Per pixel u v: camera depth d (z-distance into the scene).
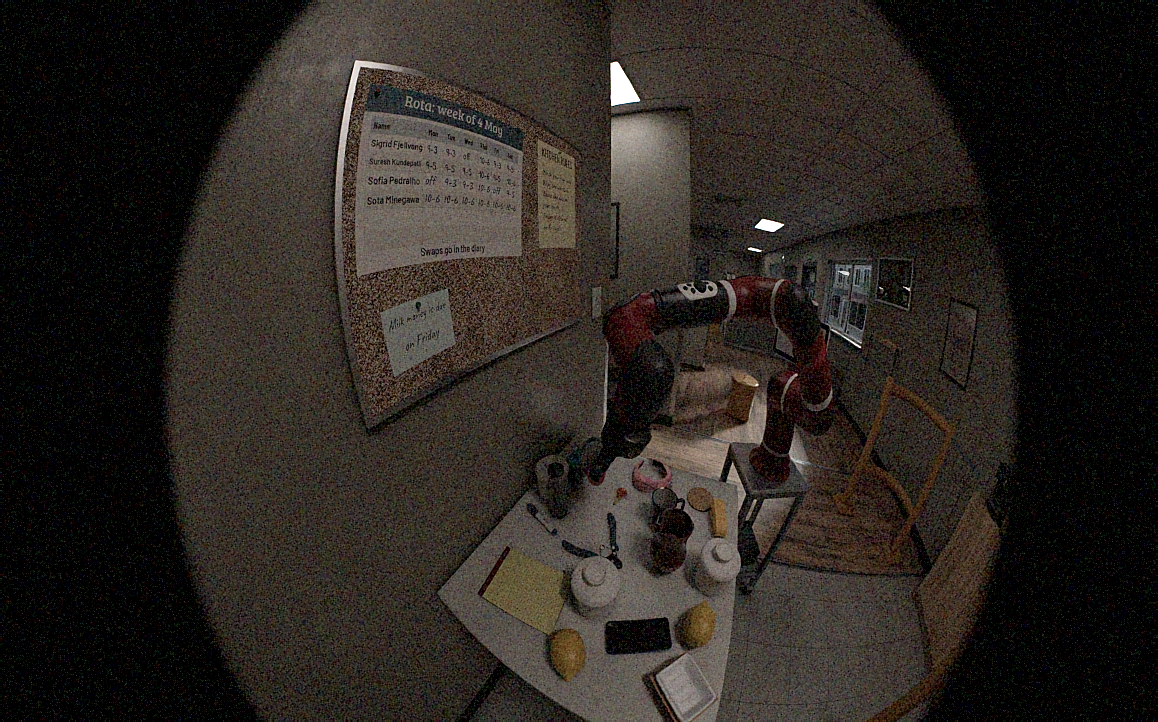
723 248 6.927
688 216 1.850
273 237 0.104
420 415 0.436
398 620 0.369
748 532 1.090
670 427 2.573
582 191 0.821
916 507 0.615
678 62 0.930
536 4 0.307
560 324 0.832
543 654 0.407
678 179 1.765
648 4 0.504
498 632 0.435
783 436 0.792
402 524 0.405
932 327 0.720
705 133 1.799
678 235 1.951
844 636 0.593
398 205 0.283
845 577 0.890
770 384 0.773
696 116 1.546
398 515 0.396
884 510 1.139
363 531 0.315
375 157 0.211
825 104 0.615
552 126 0.585
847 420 2.537
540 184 0.590
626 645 0.421
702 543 0.641
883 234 1.397
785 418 0.772
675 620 0.466
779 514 1.506
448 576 0.531
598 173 0.895
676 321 0.504
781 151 1.545
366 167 0.204
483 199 0.444
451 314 0.448
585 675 0.373
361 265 0.255
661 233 2.014
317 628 0.168
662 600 0.513
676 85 1.187
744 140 1.668
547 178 0.608
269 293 0.122
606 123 0.858
